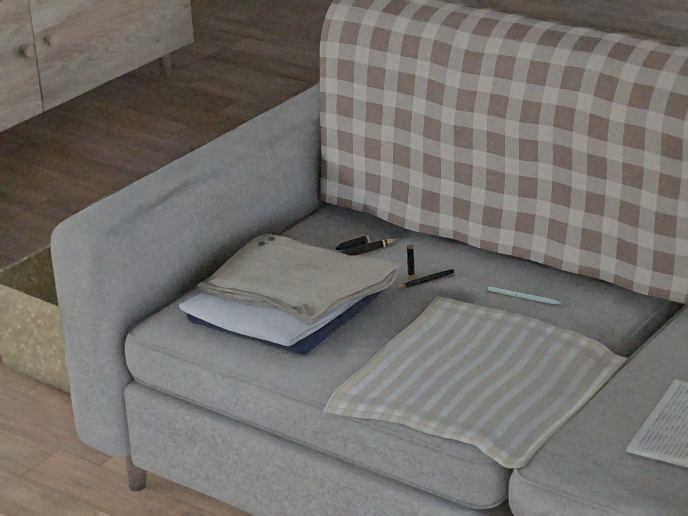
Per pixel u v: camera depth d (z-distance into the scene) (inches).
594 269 114.15
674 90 108.30
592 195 113.00
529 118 114.30
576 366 106.62
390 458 102.24
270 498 111.13
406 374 105.86
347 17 121.87
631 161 110.61
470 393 103.53
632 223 111.83
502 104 115.35
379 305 114.08
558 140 113.33
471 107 116.78
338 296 110.87
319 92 131.99
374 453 102.91
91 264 111.91
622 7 213.15
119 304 113.98
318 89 132.56
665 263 111.23
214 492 114.44
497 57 115.32
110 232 112.42
